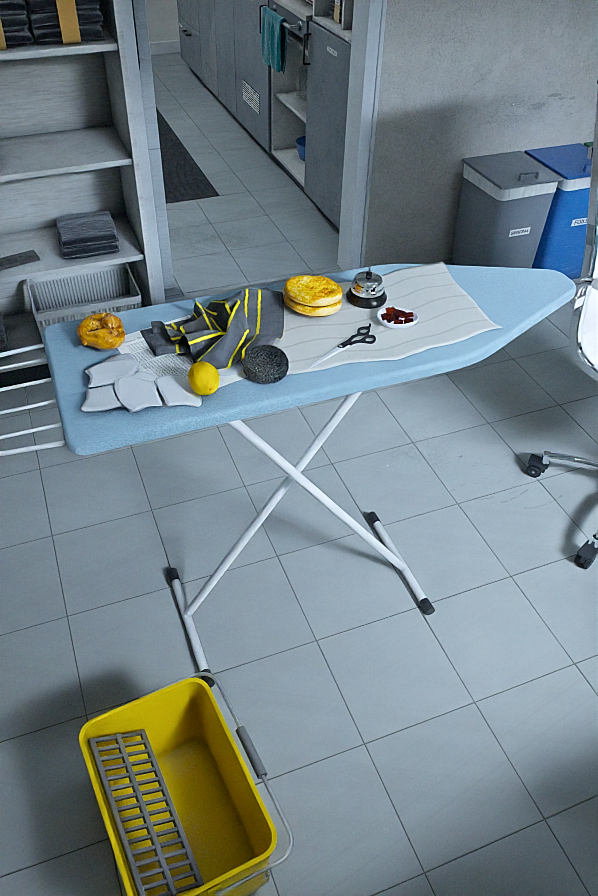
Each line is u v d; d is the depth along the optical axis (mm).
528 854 1555
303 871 1524
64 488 2321
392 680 1854
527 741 1741
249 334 1406
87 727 1487
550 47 2932
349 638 1942
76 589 2038
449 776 1677
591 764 1702
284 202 3874
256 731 1748
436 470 2413
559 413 2640
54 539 2168
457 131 3034
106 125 2499
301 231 3634
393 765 1694
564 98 3114
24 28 1992
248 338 1401
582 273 1824
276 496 1771
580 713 1795
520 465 2438
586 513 2286
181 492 2318
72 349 1373
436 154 3070
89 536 2179
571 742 1741
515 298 1538
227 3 4217
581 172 2963
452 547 2176
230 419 1264
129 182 2456
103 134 2437
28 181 2526
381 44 2660
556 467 2435
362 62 2711
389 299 1521
